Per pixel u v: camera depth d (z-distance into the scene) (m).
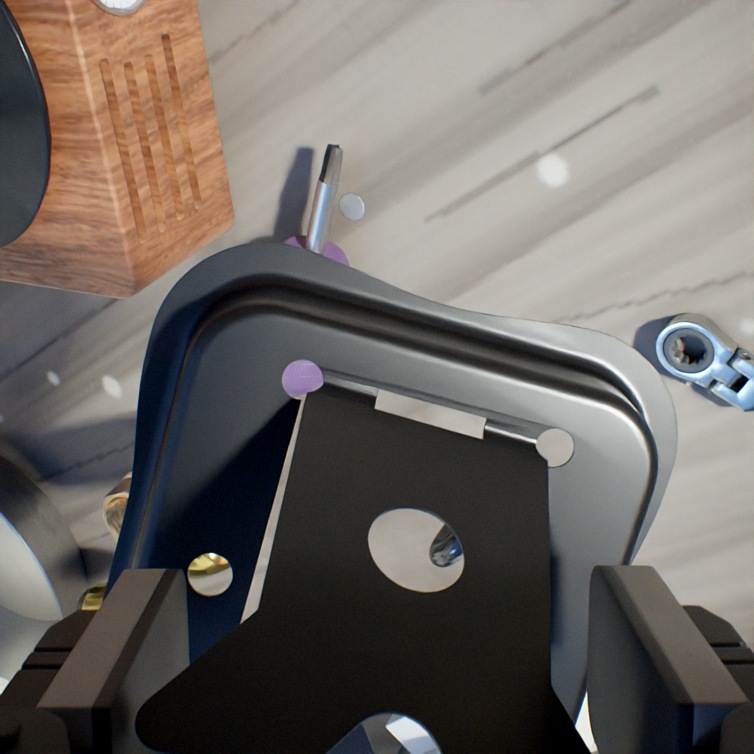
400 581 0.441
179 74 0.345
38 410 0.503
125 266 0.339
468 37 0.311
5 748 0.084
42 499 0.526
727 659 0.110
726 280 0.310
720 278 0.311
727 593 0.365
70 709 0.093
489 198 0.334
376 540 0.436
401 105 0.333
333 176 0.339
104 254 0.341
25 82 0.311
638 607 0.113
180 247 0.359
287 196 0.371
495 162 0.327
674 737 0.093
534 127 0.315
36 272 0.361
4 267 0.368
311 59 0.340
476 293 0.354
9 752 0.084
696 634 0.107
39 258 0.357
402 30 0.320
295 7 0.334
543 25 0.299
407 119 0.334
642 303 0.327
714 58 0.282
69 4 0.299
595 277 0.330
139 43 0.326
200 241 0.369
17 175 0.332
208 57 0.358
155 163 0.341
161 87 0.338
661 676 0.098
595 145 0.309
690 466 0.347
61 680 0.098
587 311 0.337
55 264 0.354
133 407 0.468
